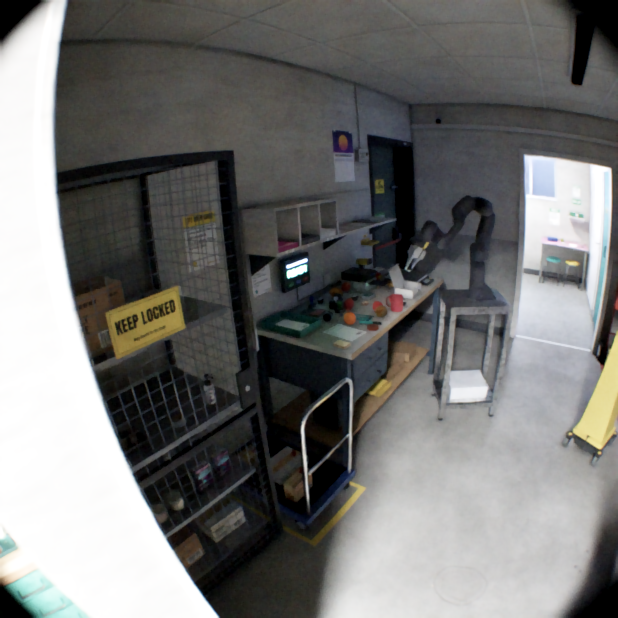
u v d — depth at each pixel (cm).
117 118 135.4
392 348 343.1
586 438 197.7
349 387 186.0
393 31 150.8
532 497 180.5
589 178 487.8
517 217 346.2
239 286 132.3
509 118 310.7
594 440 192.3
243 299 134.7
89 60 112.6
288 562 165.6
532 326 412.4
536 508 171.1
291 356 227.6
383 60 207.3
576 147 275.4
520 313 453.6
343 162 284.3
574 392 272.9
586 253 498.9
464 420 267.6
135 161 89.9
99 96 124.1
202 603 35.0
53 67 15.4
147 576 28.2
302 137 240.0
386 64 216.8
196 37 142.8
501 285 382.0
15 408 18.3
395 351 321.0
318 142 254.8
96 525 23.7
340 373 208.7
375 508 198.9
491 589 128.2
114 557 25.1
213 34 142.6
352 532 183.2
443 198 391.5
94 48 111.8
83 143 125.7
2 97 13.3
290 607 137.4
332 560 165.5
